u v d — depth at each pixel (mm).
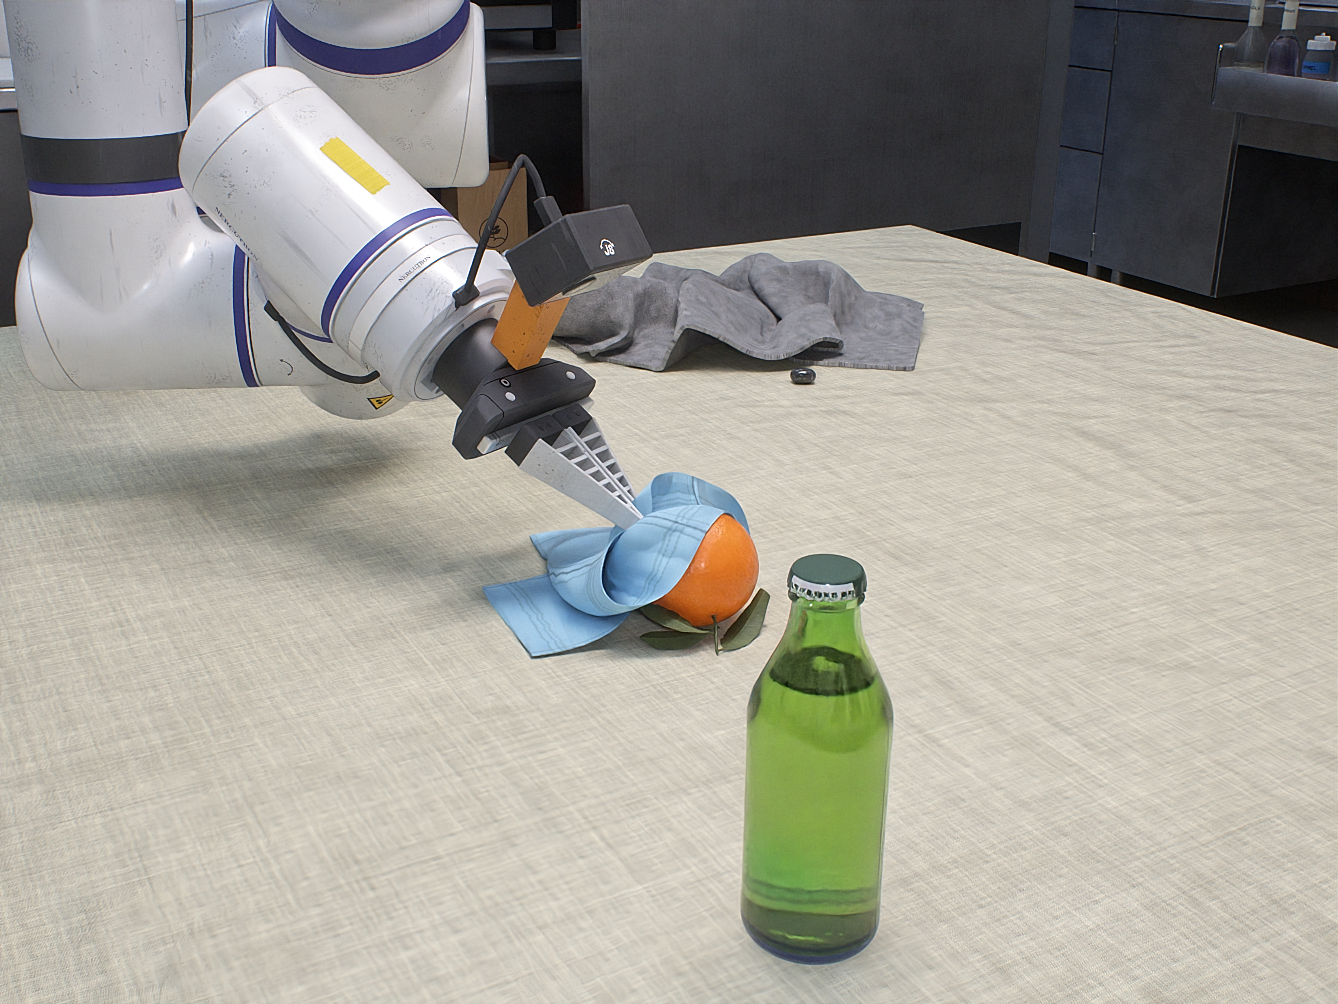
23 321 928
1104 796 681
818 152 2512
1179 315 1479
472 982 561
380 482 1038
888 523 978
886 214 2623
